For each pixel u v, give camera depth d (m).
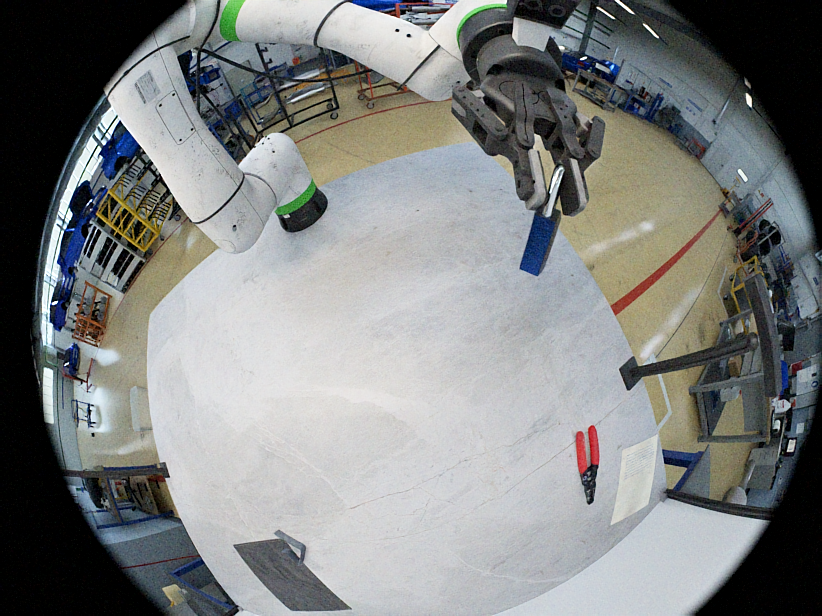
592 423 0.351
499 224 0.498
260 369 0.404
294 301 0.451
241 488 0.311
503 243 0.480
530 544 0.274
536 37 0.062
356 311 0.439
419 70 0.185
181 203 0.169
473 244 0.480
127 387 1.128
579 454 0.323
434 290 0.447
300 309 0.444
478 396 0.383
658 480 0.273
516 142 0.109
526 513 0.302
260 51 0.784
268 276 0.476
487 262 0.465
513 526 0.295
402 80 0.208
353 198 0.541
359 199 0.539
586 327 0.414
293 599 0.192
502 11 0.059
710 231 1.717
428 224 0.501
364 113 2.336
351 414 0.377
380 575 0.258
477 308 0.433
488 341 0.413
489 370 0.396
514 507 0.310
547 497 0.310
